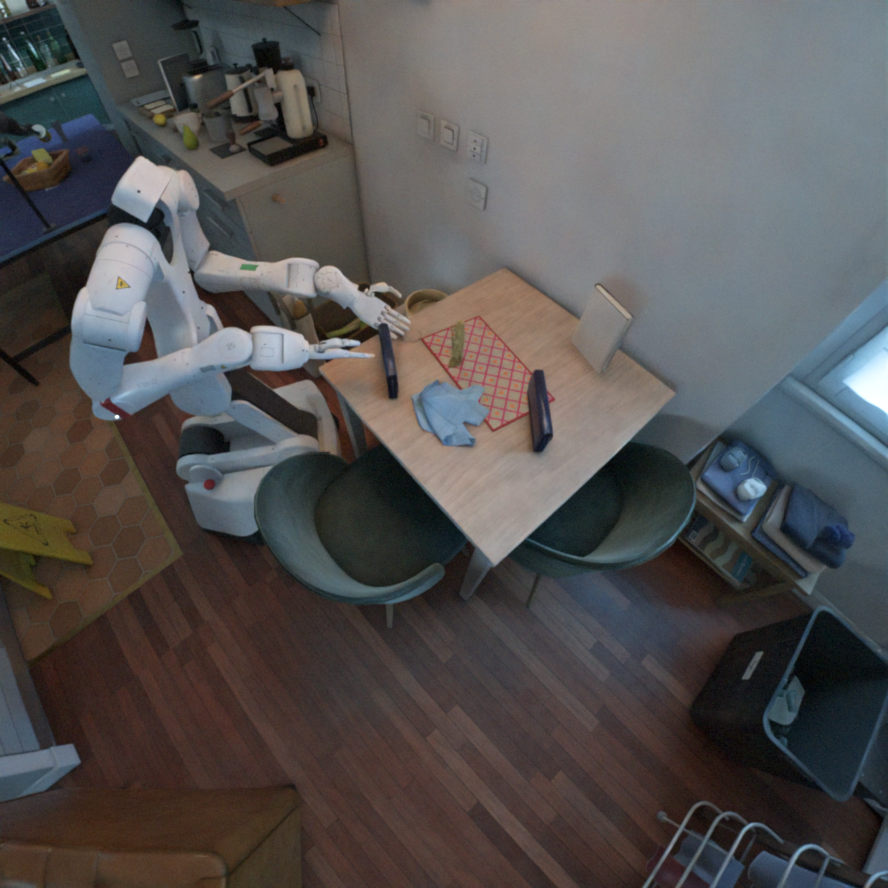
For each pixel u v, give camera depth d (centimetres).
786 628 119.8
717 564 147.8
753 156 69.5
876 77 48.4
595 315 108.8
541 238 123.1
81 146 213.4
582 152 95.9
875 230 61.0
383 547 117.9
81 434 186.9
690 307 99.9
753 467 129.7
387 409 108.3
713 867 93.6
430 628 149.2
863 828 110.7
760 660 119.8
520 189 117.3
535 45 86.1
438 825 116.8
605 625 150.7
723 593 157.1
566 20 77.5
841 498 120.8
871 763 92.9
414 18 103.1
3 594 144.8
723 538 152.9
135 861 58.4
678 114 74.7
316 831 114.4
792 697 117.9
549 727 132.6
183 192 83.5
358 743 128.7
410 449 102.3
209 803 89.3
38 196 181.1
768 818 115.3
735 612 153.0
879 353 88.2
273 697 134.7
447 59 105.2
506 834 115.7
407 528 121.1
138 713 128.5
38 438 184.8
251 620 147.8
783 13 52.0
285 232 169.3
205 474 132.4
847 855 106.8
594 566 93.0
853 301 70.3
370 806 119.0
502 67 95.7
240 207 148.0
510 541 91.0
